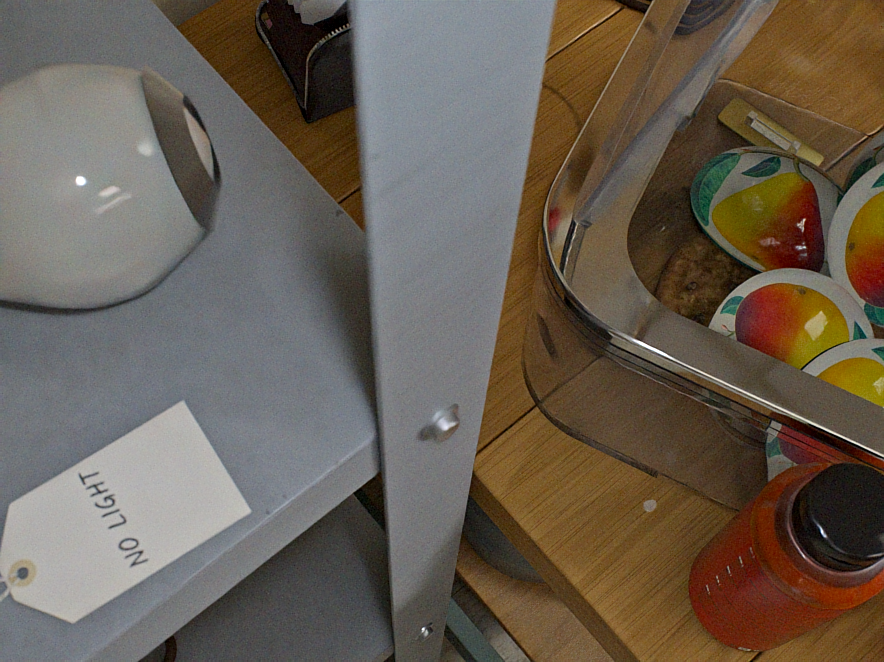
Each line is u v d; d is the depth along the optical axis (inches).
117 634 9.93
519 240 23.44
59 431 10.71
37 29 12.72
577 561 20.61
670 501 21.14
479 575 47.29
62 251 9.76
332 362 11.08
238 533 10.34
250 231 11.68
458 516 16.22
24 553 10.15
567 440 21.60
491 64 6.44
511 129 7.31
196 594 10.63
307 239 11.66
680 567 20.62
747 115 24.23
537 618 46.60
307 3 22.01
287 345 11.15
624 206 17.71
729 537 17.53
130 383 10.93
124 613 10.00
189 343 11.13
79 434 10.70
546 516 20.96
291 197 11.87
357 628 22.31
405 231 7.37
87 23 12.77
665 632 20.11
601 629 20.68
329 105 23.87
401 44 5.61
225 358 11.07
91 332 11.15
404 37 5.58
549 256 17.32
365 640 22.22
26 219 9.61
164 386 10.93
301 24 22.27
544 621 46.56
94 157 9.62
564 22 25.92
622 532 20.87
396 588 17.16
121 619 9.98
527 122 7.40
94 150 9.63
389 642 22.21
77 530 10.25
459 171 7.24
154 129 9.91
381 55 5.56
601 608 20.26
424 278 8.23
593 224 17.56
